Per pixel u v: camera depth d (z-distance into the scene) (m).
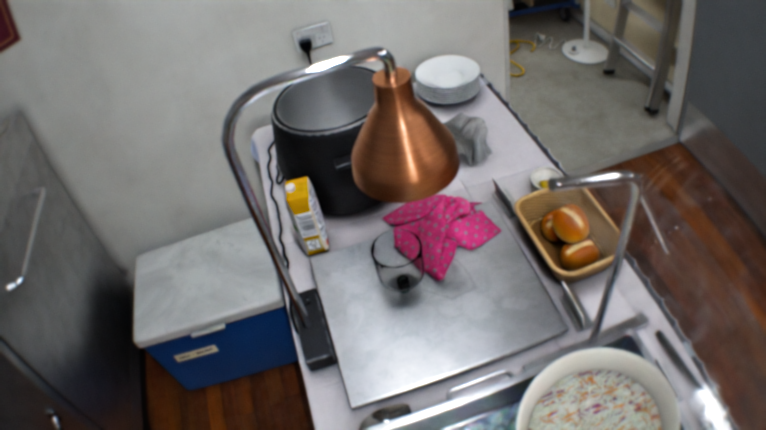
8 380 1.029
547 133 2.609
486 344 1.020
